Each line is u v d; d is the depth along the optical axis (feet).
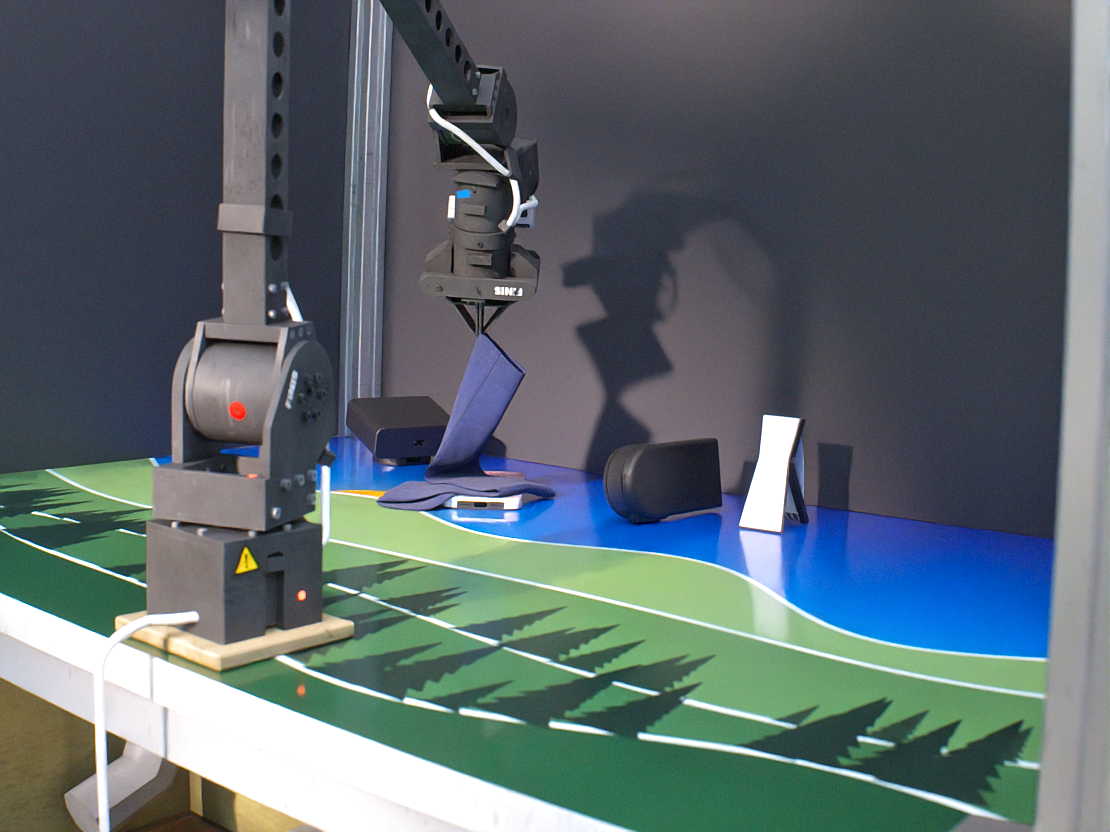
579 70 5.278
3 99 4.546
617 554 3.862
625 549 3.928
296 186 5.637
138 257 5.019
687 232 4.974
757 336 4.794
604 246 5.191
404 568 3.603
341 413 5.831
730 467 4.845
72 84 4.768
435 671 2.751
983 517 4.289
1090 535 1.621
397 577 3.504
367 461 5.245
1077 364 1.638
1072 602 1.631
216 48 5.285
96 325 4.874
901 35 4.495
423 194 5.750
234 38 2.926
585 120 5.256
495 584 3.478
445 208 5.674
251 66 2.919
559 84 5.334
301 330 2.979
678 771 2.259
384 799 2.367
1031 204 4.223
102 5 4.857
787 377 4.720
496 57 5.528
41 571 3.329
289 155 5.602
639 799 2.135
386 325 5.864
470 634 3.026
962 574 3.696
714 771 2.263
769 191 4.778
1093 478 1.622
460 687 2.658
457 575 3.554
